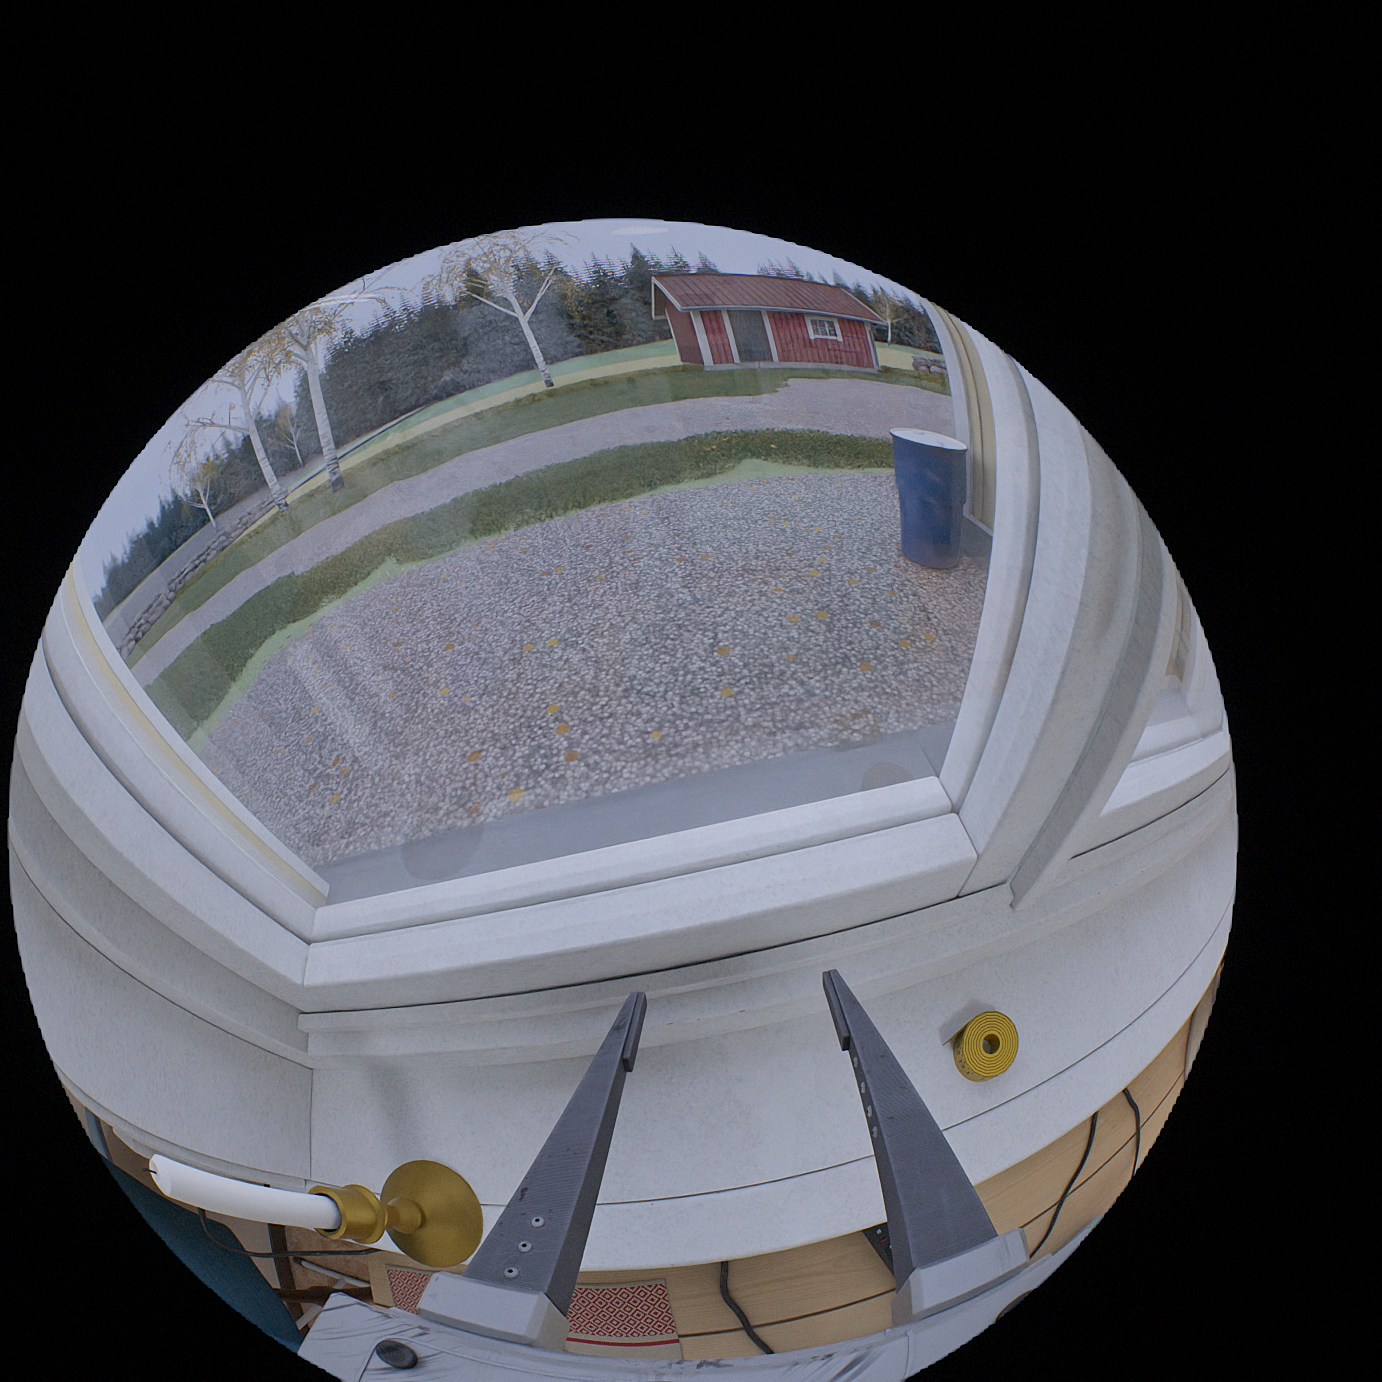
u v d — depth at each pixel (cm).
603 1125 10.4
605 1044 13.2
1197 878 23.6
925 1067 26.8
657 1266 23.6
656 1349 28.7
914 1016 28.9
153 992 21.7
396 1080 34.0
